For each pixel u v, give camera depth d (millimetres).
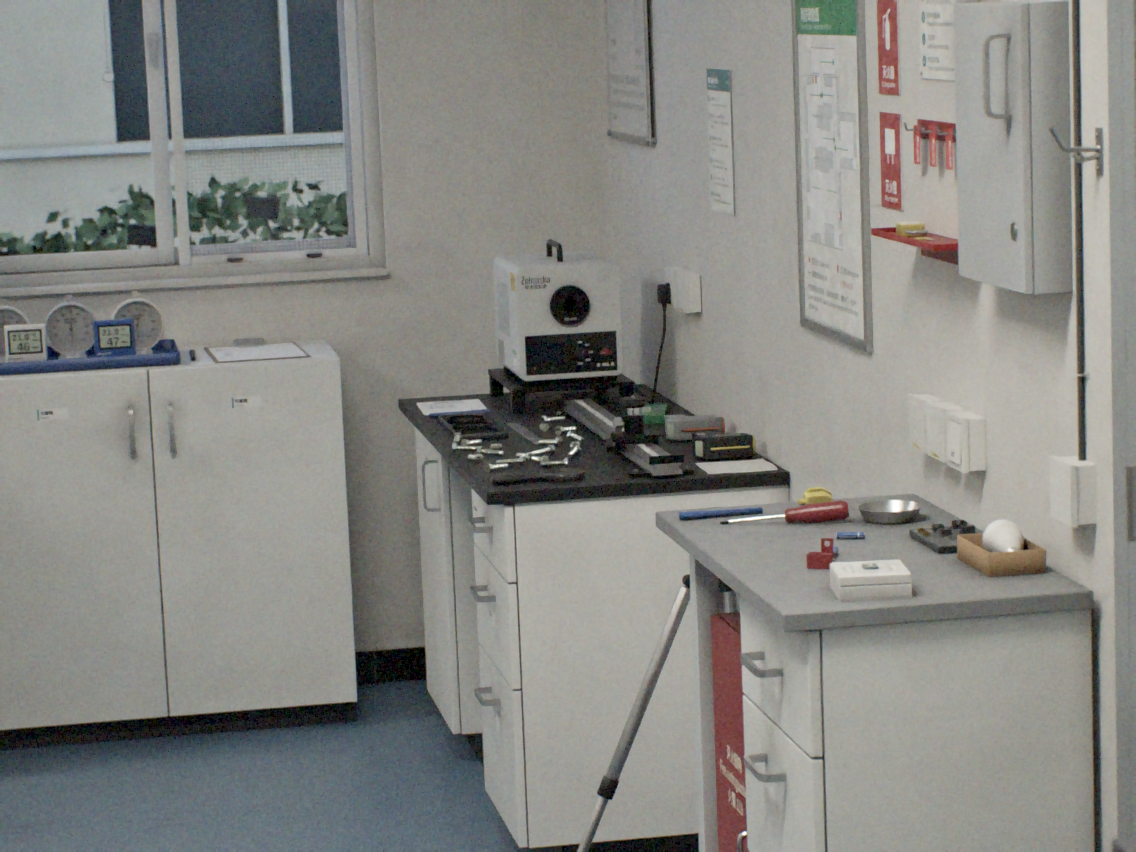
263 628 7069
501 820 6279
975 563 4209
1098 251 3969
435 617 6840
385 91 7393
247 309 7408
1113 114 3847
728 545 4467
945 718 4034
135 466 6964
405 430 7519
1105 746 4067
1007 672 4041
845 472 5327
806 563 4305
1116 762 3993
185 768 6814
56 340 7168
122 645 7016
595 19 7423
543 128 7475
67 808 6512
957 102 4309
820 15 5273
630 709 5750
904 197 4850
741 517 4698
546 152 7485
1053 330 4169
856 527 4572
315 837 6208
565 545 5683
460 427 6421
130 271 7388
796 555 4368
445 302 7492
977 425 4499
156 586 7011
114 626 7007
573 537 5683
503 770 5895
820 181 5346
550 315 6657
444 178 7449
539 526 5669
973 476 4579
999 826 4069
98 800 6568
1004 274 4147
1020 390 4328
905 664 4014
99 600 6992
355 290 7448
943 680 4026
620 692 5742
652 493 5689
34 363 6944
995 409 4450
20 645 6974
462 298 7498
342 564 7081
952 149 4522
